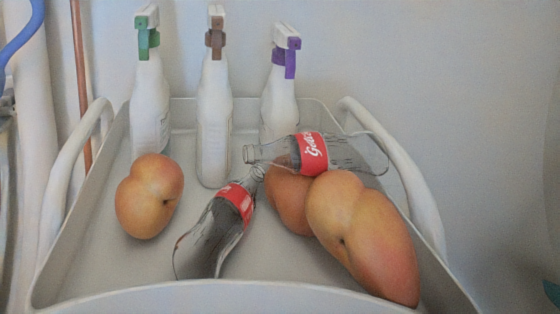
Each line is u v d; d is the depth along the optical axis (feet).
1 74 1.516
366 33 1.926
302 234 1.220
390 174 2.169
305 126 1.923
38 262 1.074
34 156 1.783
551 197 2.157
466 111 2.067
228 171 1.481
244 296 0.920
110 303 0.905
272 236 1.263
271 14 1.880
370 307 0.926
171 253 1.196
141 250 1.208
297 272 1.158
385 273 0.924
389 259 0.929
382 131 1.301
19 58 1.642
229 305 0.923
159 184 1.208
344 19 1.901
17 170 2.075
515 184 2.173
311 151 1.199
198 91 1.500
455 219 2.238
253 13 1.875
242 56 1.938
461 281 2.319
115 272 1.152
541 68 2.000
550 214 2.188
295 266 1.173
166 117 1.470
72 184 2.116
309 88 2.002
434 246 1.096
